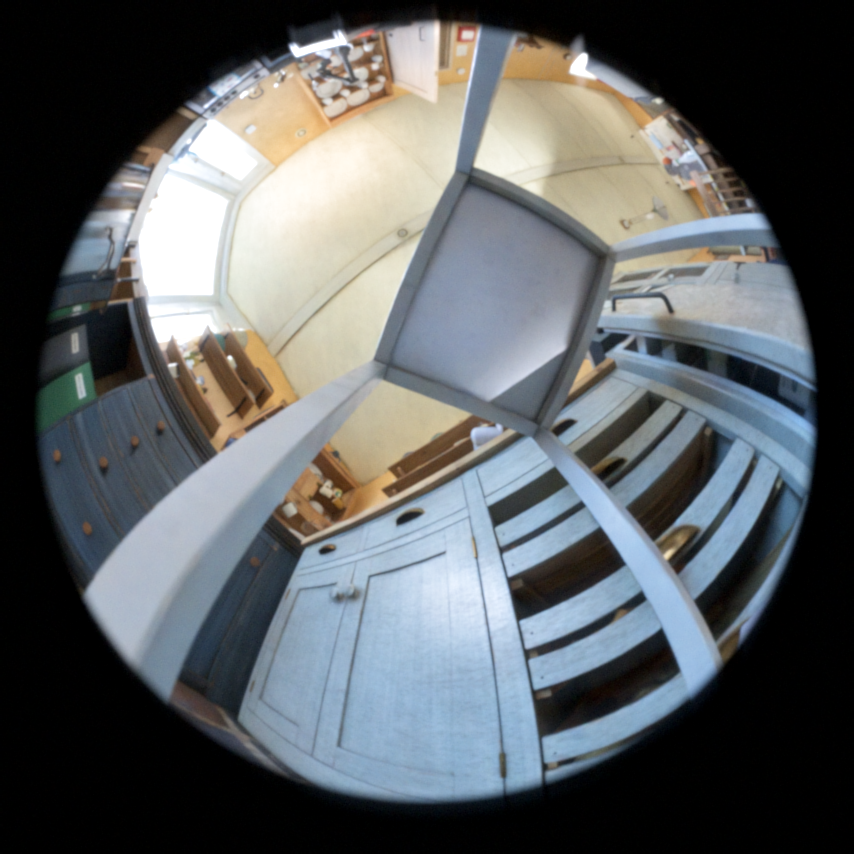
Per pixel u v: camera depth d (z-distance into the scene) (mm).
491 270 345
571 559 282
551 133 992
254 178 1103
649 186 975
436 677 179
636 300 461
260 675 199
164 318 994
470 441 1393
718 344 150
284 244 1674
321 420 143
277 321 2067
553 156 1224
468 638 223
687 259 1209
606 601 155
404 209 1668
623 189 1181
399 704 141
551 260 329
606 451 434
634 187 1098
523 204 284
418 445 2256
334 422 174
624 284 1062
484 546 373
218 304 1740
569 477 287
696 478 232
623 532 161
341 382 222
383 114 933
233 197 1137
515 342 389
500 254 333
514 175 1437
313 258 1812
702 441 202
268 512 89
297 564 754
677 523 151
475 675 159
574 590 339
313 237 1699
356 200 1561
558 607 195
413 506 629
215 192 854
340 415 186
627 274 1186
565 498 345
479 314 374
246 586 488
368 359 2121
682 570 100
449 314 376
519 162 1345
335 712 121
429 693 153
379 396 2189
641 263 1479
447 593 329
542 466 448
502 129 1075
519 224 307
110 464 193
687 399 250
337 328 2084
